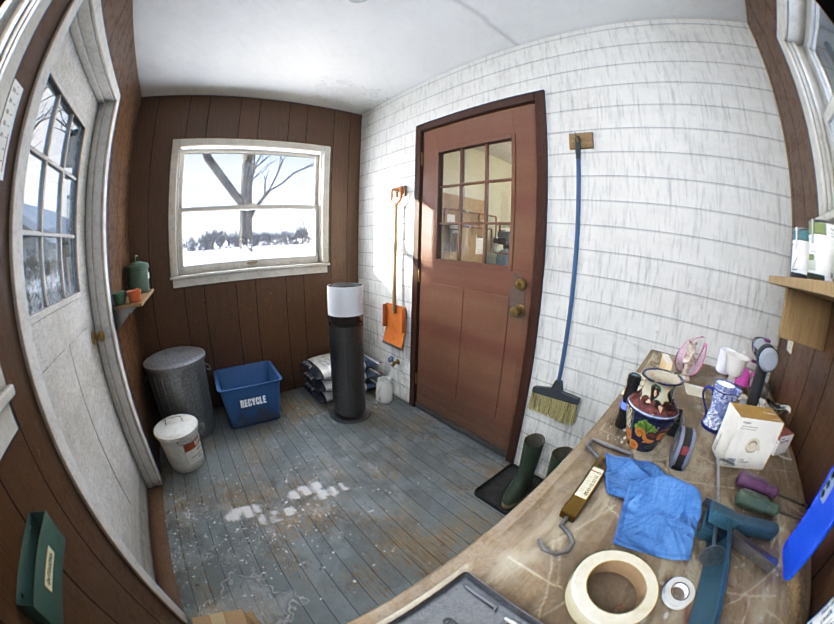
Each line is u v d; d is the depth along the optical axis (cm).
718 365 78.4
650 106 84.8
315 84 176.4
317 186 242.8
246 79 151.2
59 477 33.5
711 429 47.6
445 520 133.3
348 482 158.0
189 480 138.1
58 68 25.0
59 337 59.2
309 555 108.2
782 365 53.9
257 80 156.1
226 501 130.2
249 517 123.4
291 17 96.3
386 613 23.4
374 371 271.9
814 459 20.3
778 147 44.9
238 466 158.8
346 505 141.0
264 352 239.8
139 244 159.6
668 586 19.3
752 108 48.0
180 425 144.5
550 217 136.9
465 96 158.0
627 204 106.6
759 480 26.4
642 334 111.0
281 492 144.4
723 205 73.5
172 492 125.4
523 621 21.1
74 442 55.3
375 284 261.4
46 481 27.5
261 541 110.8
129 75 83.4
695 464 39.8
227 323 215.5
